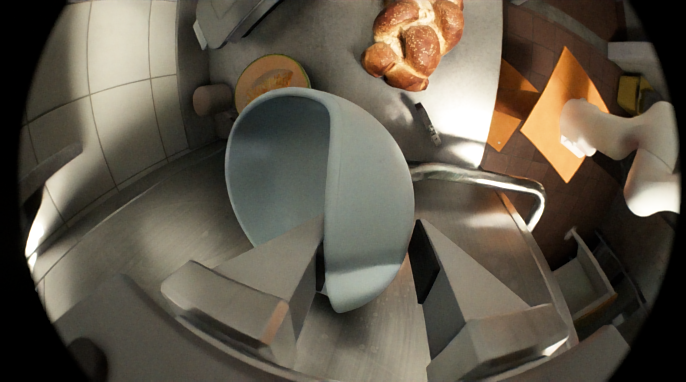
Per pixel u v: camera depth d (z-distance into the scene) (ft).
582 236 3.259
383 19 0.674
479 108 0.906
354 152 0.173
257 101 0.272
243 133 0.348
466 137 1.007
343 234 0.164
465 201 0.803
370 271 0.182
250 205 0.440
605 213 2.571
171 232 0.524
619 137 0.413
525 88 2.606
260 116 0.335
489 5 0.595
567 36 1.581
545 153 1.307
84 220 0.375
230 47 1.115
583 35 1.296
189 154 1.257
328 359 0.273
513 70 2.552
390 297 0.415
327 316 0.367
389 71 0.841
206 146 1.428
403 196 0.201
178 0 0.669
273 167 0.474
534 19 1.820
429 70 0.771
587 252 2.405
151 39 0.658
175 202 0.690
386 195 0.180
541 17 1.707
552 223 3.587
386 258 0.186
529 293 0.342
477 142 0.997
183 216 0.615
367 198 0.170
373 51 0.775
